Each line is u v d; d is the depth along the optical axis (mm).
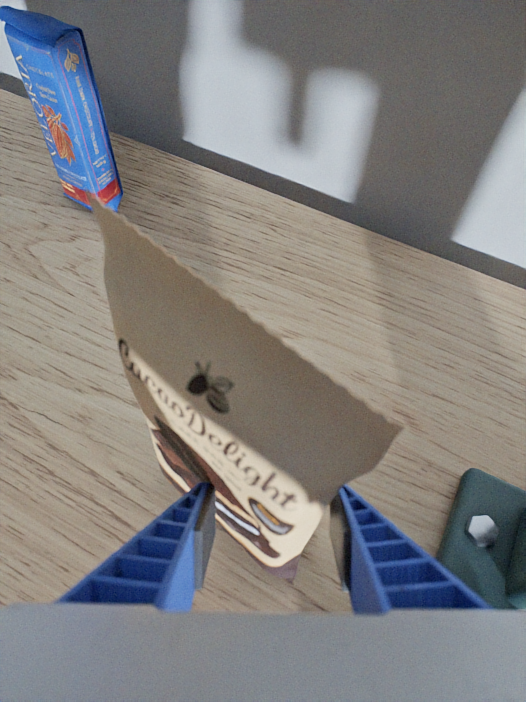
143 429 269
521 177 290
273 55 301
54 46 246
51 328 297
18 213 340
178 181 359
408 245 337
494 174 295
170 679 57
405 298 315
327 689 56
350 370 289
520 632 65
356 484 258
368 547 117
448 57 259
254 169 377
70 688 56
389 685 56
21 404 273
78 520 245
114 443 264
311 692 55
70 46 257
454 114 279
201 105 354
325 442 99
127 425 269
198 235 335
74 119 280
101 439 265
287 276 321
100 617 68
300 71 301
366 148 321
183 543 118
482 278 325
